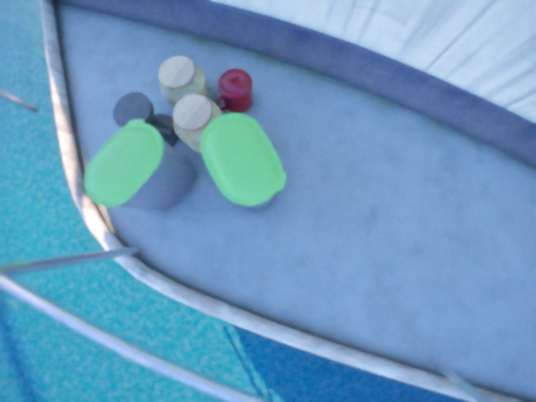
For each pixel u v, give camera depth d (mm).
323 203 687
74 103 729
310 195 690
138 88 736
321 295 651
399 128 722
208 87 666
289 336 591
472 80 536
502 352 625
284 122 721
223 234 673
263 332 591
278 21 595
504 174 705
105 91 735
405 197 691
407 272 660
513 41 407
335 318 642
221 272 658
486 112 598
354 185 695
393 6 450
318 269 661
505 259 666
